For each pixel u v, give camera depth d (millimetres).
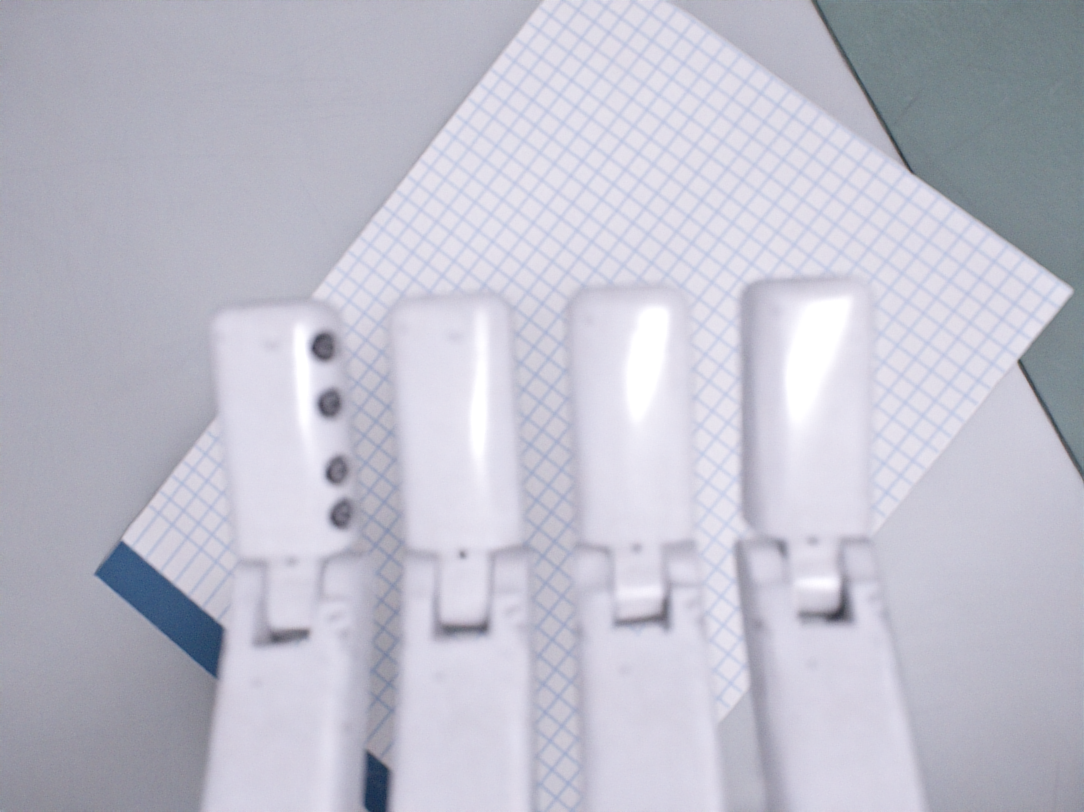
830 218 205
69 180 232
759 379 91
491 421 92
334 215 225
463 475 92
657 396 90
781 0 217
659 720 87
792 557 96
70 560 227
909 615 209
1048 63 209
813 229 206
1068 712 205
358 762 94
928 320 203
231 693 91
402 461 94
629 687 89
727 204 208
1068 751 204
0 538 229
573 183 211
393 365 92
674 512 93
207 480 217
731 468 205
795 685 88
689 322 91
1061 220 207
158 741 223
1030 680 206
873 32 213
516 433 95
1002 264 201
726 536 205
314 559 97
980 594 207
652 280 209
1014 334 201
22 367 231
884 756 85
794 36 217
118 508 227
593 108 212
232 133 228
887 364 203
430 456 92
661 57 211
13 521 229
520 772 86
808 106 207
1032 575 207
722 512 205
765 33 217
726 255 207
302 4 228
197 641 216
